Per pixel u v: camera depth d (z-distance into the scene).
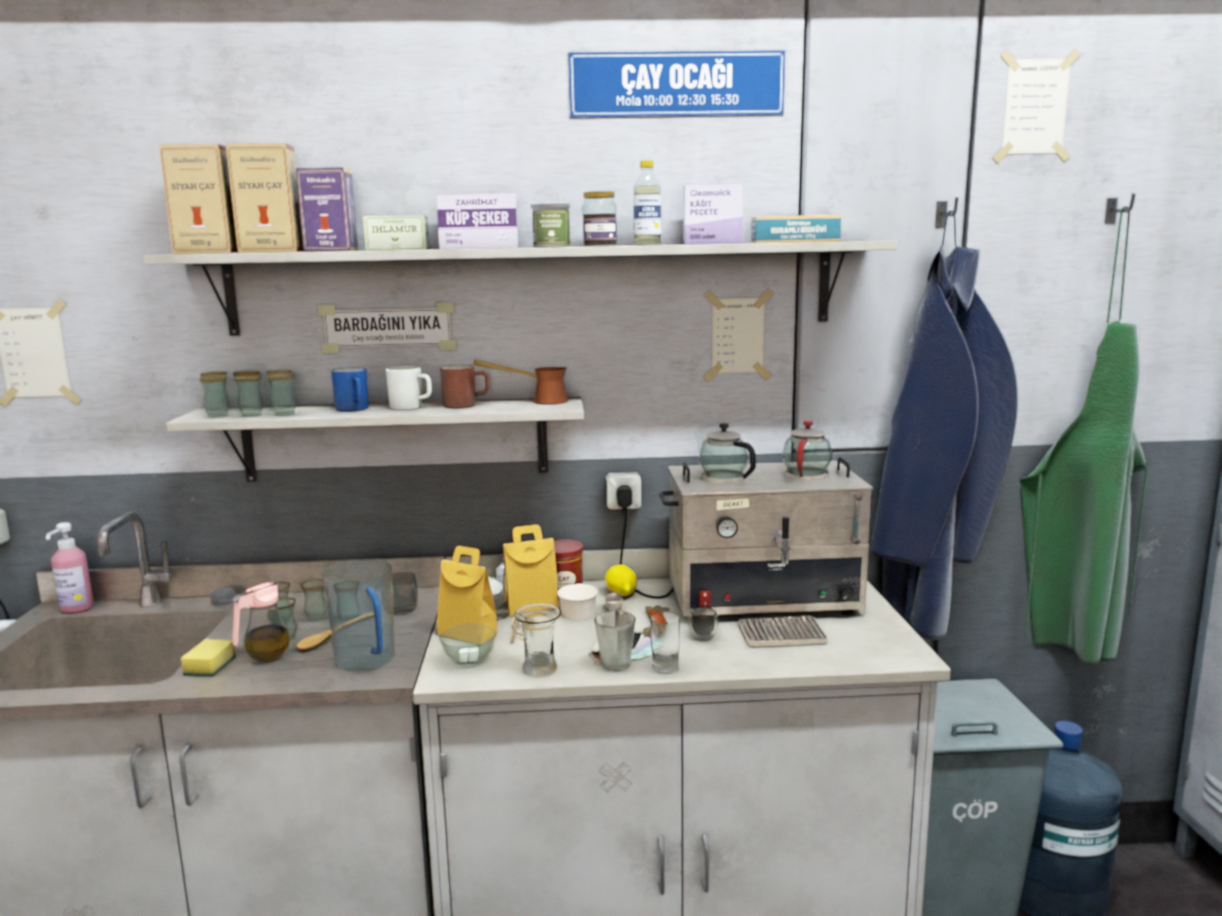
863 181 2.118
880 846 1.896
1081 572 2.292
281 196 1.943
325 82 2.002
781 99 2.062
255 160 1.921
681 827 1.959
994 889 2.206
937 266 2.119
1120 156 2.138
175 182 1.923
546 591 2.093
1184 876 2.456
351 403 2.043
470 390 2.065
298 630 2.028
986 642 2.414
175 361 2.124
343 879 1.863
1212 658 2.370
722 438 2.008
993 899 2.214
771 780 1.845
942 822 2.140
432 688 1.747
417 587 2.269
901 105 2.083
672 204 2.105
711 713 1.802
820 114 2.077
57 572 2.125
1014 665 2.435
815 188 2.115
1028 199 2.149
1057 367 2.249
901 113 2.087
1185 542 2.379
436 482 2.227
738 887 1.900
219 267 2.080
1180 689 2.481
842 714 1.819
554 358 2.173
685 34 2.021
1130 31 2.074
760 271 2.152
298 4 1.963
